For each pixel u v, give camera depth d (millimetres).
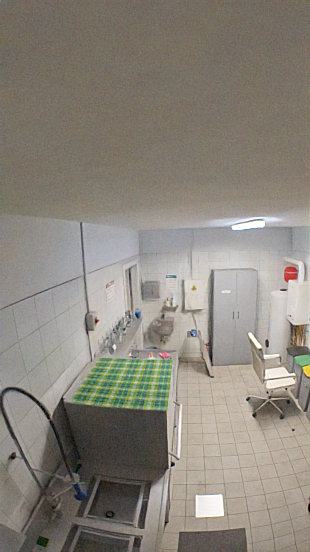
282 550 816
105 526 905
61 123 278
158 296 4561
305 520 1132
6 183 521
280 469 1909
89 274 2102
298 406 2903
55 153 386
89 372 1734
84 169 508
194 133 347
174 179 663
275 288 4436
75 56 152
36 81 176
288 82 187
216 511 1542
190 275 4567
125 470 1384
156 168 545
